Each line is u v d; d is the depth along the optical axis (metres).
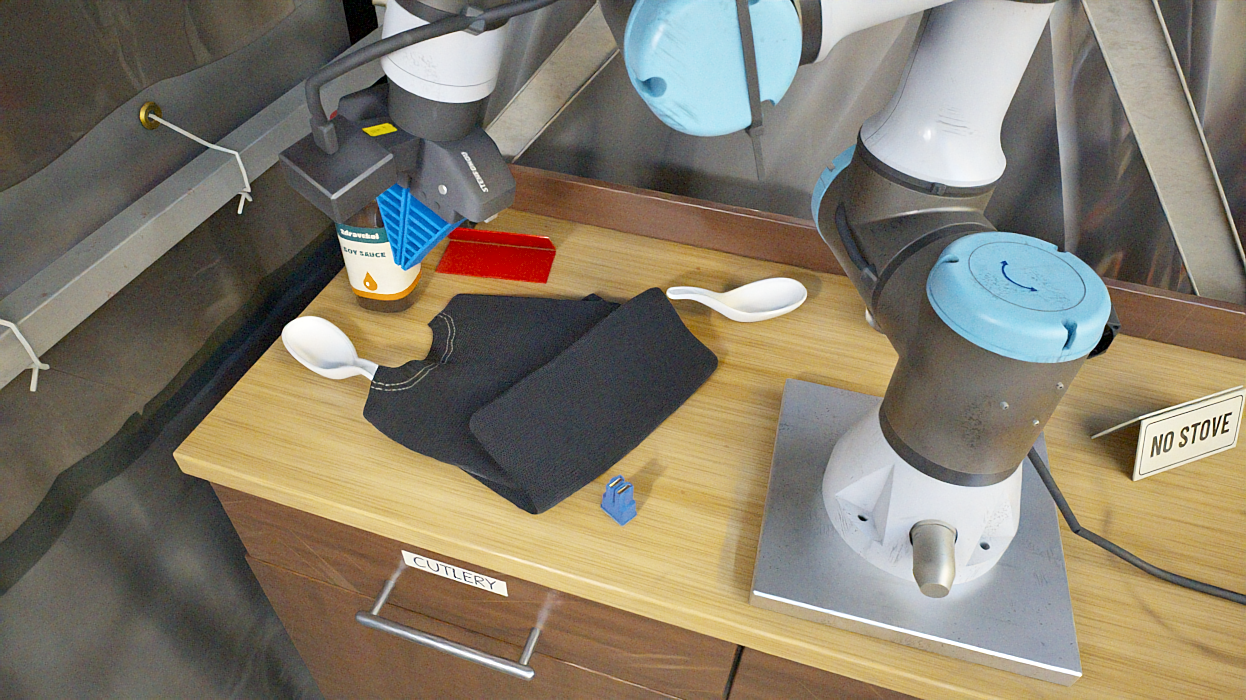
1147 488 0.581
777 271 0.768
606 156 2.574
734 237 0.772
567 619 0.575
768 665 0.529
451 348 0.675
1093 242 1.105
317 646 0.791
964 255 0.417
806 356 0.680
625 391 0.617
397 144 0.413
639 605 0.516
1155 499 0.574
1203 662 0.481
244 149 0.619
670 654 0.562
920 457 0.461
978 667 0.478
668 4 0.261
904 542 0.485
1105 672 0.476
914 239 0.459
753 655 0.526
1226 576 0.527
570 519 0.552
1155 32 0.603
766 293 0.730
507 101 2.551
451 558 0.568
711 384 0.653
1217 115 0.948
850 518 0.510
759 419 0.625
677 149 2.476
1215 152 0.976
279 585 0.712
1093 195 1.062
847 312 0.724
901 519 0.482
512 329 0.689
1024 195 1.092
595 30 0.735
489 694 0.728
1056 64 0.969
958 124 0.442
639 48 0.272
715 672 0.559
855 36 1.023
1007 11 0.398
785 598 0.491
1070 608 0.488
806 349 0.686
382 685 0.808
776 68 0.280
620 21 0.294
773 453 0.592
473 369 0.640
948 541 0.463
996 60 0.415
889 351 0.687
